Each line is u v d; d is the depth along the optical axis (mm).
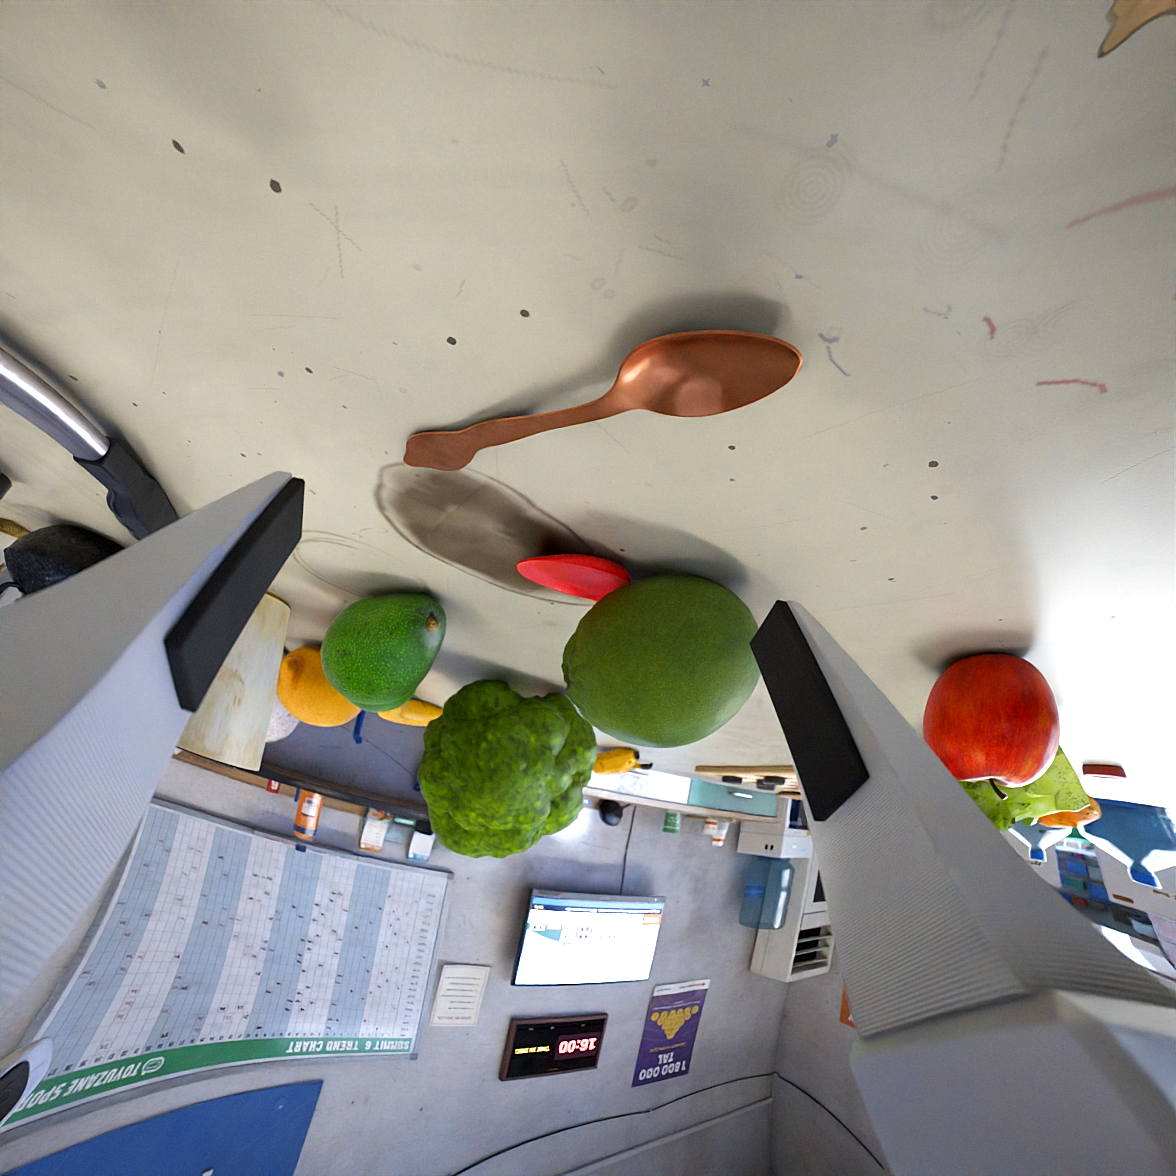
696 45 52
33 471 225
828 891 52
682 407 113
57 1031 1196
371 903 1753
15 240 96
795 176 64
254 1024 1406
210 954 1396
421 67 58
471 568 232
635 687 167
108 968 1259
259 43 59
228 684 305
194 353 124
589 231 82
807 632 72
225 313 109
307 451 167
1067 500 109
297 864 1651
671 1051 2258
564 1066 1919
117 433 172
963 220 62
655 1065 2188
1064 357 76
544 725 396
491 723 388
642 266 87
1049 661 204
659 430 130
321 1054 1482
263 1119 1369
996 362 82
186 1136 1285
